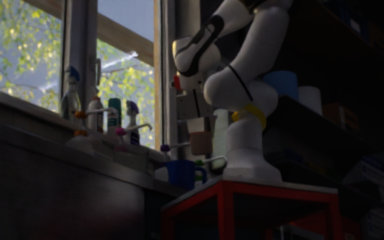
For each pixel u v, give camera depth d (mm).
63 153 2053
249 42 2317
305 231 3117
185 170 2579
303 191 2158
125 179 2239
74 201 2053
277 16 2275
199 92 2729
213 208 2329
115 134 3270
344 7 4777
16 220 1870
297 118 4323
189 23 4059
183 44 2681
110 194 2179
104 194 2158
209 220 2391
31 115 2841
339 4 4722
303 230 3105
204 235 2569
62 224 1996
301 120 4355
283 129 4487
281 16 2279
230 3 2468
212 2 4170
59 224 1987
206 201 2132
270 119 4148
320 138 4655
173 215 2277
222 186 2036
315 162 4753
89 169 2123
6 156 1893
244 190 2064
